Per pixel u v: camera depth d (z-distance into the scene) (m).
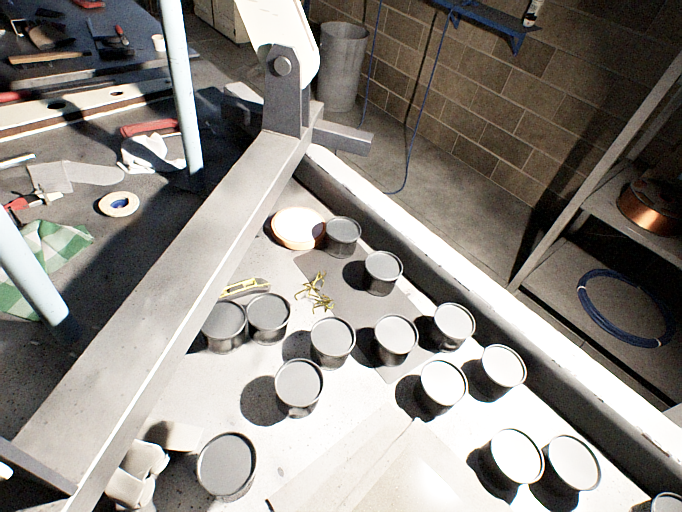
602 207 1.769
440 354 0.945
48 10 1.956
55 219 1.058
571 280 2.260
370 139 1.225
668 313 2.136
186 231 0.827
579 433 0.860
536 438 0.838
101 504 0.655
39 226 0.993
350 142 1.233
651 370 1.910
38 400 0.749
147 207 1.137
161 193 1.186
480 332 0.971
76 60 1.665
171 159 1.304
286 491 0.699
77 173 1.188
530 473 0.718
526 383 0.925
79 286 0.929
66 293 0.912
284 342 0.907
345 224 1.101
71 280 0.937
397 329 0.888
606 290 2.245
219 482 0.639
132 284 0.954
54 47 1.715
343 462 0.745
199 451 0.729
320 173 1.212
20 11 1.915
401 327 0.893
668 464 0.739
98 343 0.635
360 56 3.207
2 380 0.764
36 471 0.425
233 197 0.921
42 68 1.581
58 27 1.800
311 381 0.777
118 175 1.208
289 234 1.102
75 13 1.993
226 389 0.814
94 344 0.633
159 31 1.991
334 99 3.415
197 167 1.147
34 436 0.534
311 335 0.838
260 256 1.073
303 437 0.772
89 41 1.803
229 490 0.633
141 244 1.042
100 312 0.891
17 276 0.657
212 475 0.644
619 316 2.122
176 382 0.809
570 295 2.177
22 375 0.775
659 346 1.992
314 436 0.776
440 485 0.727
